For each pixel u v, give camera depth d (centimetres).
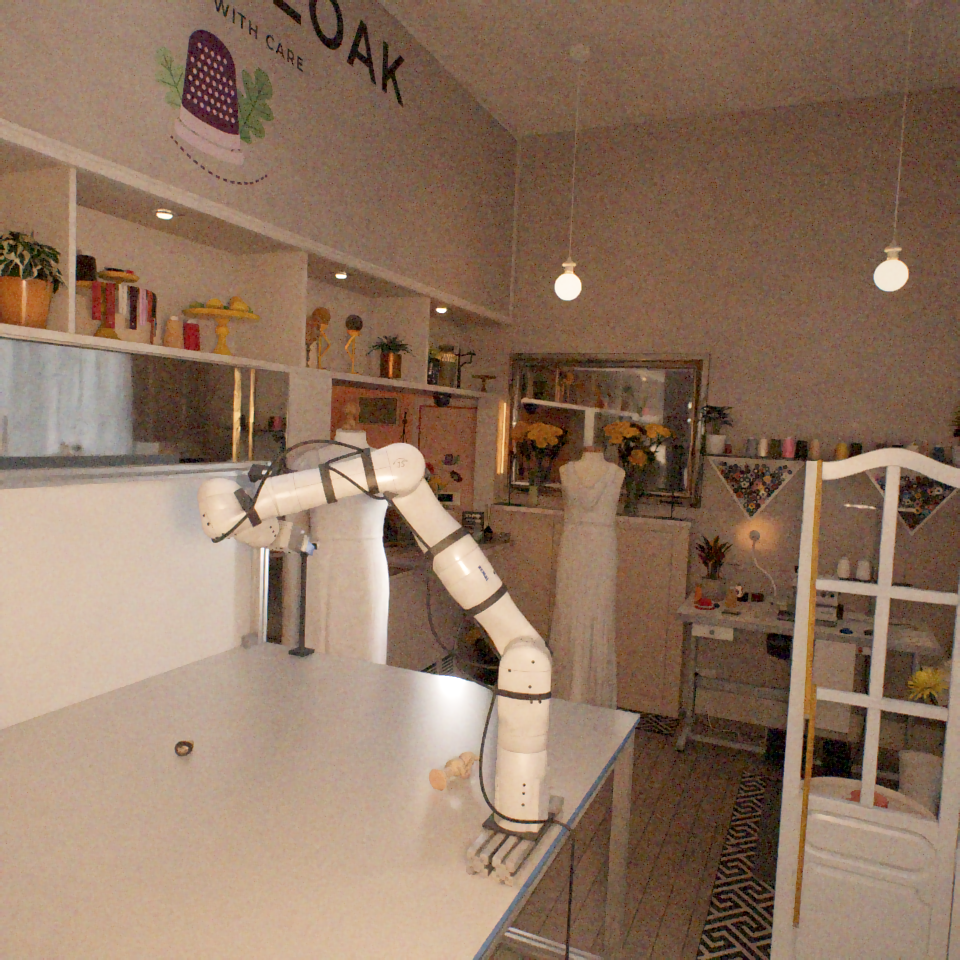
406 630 406.9
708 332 456.1
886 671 426.2
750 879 293.8
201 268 303.1
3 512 177.8
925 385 412.8
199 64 247.3
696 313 458.3
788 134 434.1
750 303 446.1
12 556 180.5
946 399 409.2
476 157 440.2
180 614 229.4
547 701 135.7
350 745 180.7
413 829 144.7
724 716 460.7
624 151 471.1
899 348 416.9
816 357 433.4
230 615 249.0
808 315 434.1
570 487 415.9
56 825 140.6
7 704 181.8
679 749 408.3
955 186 403.4
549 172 490.5
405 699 212.1
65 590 193.8
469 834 143.8
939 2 325.8
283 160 287.8
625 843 207.2
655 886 287.5
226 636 248.0
